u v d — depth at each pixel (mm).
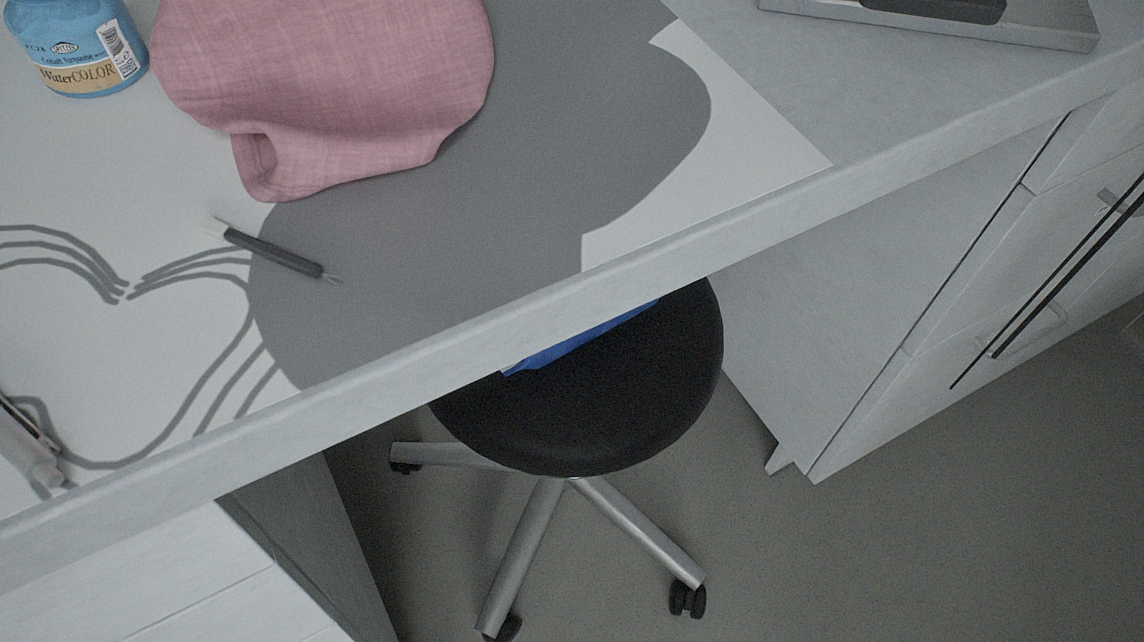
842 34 411
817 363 974
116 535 274
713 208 333
